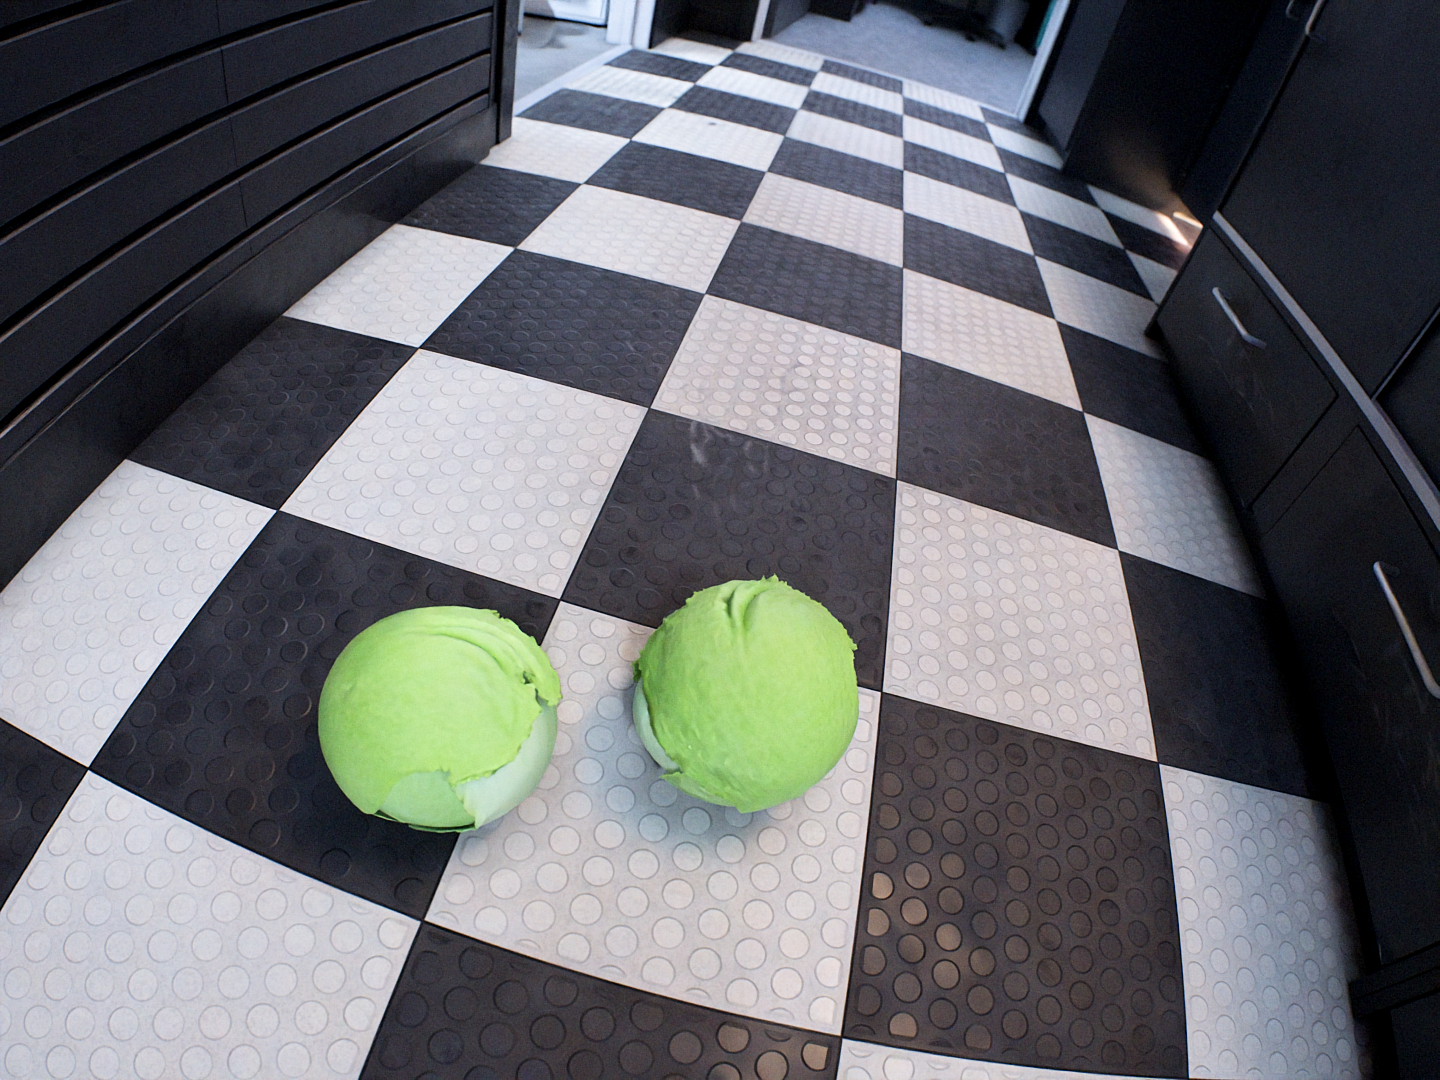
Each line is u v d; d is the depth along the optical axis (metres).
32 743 0.473
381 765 0.411
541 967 0.465
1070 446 1.005
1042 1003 0.495
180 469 0.690
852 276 1.223
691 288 1.093
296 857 0.477
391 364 0.858
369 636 0.450
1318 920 0.564
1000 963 0.514
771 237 1.270
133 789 0.475
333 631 0.607
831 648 0.502
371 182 0.987
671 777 0.516
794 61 2.379
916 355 1.083
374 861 0.489
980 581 0.789
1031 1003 0.495
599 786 0.564
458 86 1.127
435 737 0.413
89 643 0.543
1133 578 0.842
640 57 2.055
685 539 0.753
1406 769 0.543
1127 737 0.681
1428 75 0.625
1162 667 0.752
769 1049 0.452
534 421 0.831
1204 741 0.692
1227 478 1.022
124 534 0.623
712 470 0.828
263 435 0.744
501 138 1.378
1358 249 0.758
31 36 0.405
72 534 0.609
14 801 0.439
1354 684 0.644
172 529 0.640
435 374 0.858
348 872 0.479
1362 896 0.569
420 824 0.452
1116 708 0.703
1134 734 0.684
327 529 0.678
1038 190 1.863
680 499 0.789
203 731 0.521
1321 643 0.711
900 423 0.956
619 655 0.648
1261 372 0.937
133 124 0.549
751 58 2.289
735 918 0.513
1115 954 0.528
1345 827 0.624
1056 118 2.135
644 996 0.464
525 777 0.459
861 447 0.906
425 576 0.665
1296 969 0.529
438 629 0.452
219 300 0.761
